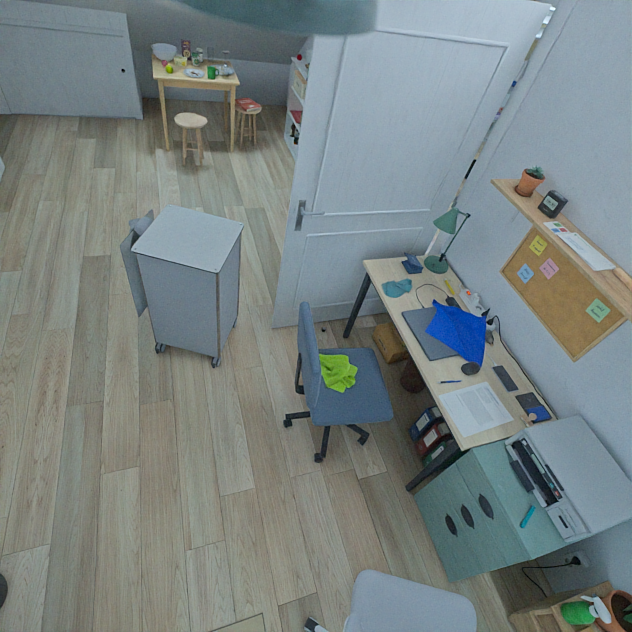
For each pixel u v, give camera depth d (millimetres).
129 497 1965
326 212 2144
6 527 1801
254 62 4972
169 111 4786
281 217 3740
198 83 3767
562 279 1767
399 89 1731
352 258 2501
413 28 1554
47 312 2598
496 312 2179
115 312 2691
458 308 2169
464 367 1903
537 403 1865
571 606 1518
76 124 4220
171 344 2473
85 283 2813
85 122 4279
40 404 2194
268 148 4594
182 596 1744
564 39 1651
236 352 2643
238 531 1948
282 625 1736
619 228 1526
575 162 1663
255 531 1960
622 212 1509
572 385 1788
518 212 1963
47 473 1973
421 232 2499
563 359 1817
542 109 1782
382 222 2335
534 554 1415
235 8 435
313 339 1664
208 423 2286
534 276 1906
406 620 1410
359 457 2306
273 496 2083
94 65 4046
